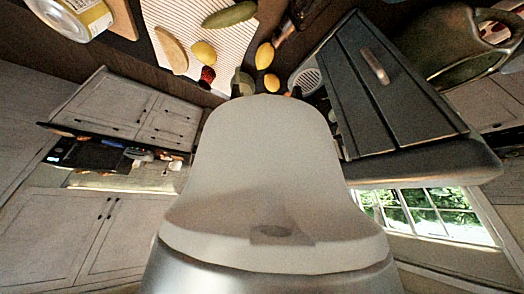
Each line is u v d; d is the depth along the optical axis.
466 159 0.113
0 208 0.969
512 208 1.027
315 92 0.516
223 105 0.052
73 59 1.240
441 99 0.135
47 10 0.215
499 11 0.216
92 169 1.113
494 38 0.291
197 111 1.718
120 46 0.379
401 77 0.171
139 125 1.274
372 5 0.274
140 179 1.548
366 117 0.199
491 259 1.075
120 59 1.230
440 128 0.131
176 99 1.601
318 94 0.525
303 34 0.333
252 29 0.328
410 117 0.154
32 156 1.156
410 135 0.150
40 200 0.930
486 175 0.105
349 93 0.234
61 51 1.166
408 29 0.282
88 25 0.244
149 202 1.291
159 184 1.638
